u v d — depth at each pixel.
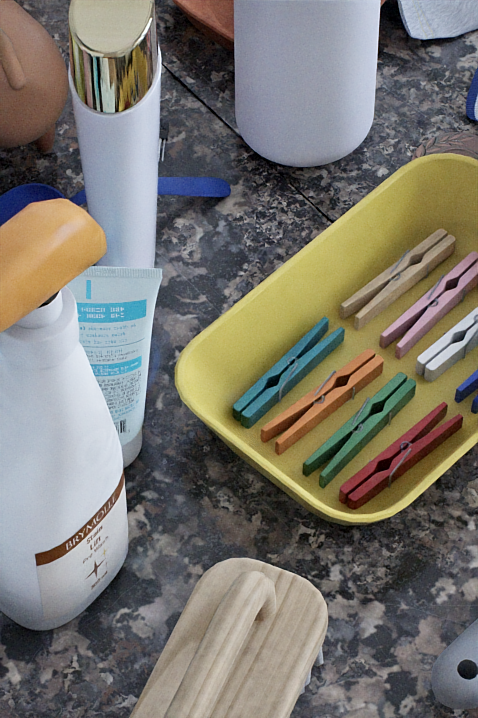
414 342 0.964
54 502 0.808
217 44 1.091
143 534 0.916
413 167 0.984
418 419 0.942
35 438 0.787
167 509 0.923
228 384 0.949
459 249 0.999
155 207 0.918
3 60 0.957
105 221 0.890
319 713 0.862
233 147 1.049
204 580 0.852
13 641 0.886
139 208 0.890
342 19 0.953
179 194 1.015
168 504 0.924
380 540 0.910
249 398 0.940
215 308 0.989
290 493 0.902
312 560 0.905
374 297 0.972
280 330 0.961
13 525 0.817
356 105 1.001
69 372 0.768
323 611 0.842
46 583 0.850
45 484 0.800
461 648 0.837
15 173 1.043
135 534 0.916
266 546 0.910
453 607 0.889
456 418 0.930
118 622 0.890
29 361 0.754
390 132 1.051
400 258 0.995
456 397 0.944
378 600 0.892
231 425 0.939
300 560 0.905
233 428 0.939
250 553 0.908
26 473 0.799
